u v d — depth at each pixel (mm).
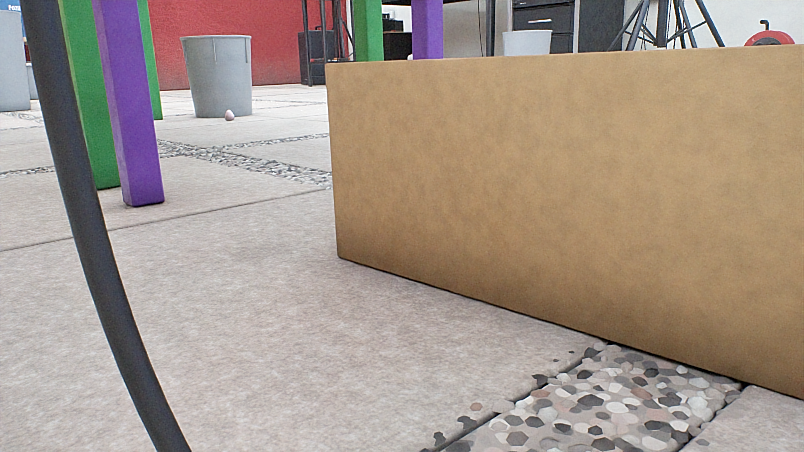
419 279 441
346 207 484
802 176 258
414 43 1010
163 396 125
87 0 790
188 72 2045
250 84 2112
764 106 262
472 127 377
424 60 394
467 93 375
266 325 380
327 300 417
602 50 3880
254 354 342
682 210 296
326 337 360
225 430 271
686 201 294
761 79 261
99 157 834
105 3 663
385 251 462
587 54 314
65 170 110
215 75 2004
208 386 309
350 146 465
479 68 364
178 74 5302
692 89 281
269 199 750
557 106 333
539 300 369
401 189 435
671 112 290
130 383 121
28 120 2237
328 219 638
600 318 342
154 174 731
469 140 381
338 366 325
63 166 109
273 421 276
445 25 5338
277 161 1047
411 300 412
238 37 2008
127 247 561
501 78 355
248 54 2075
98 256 114
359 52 1125
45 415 288
